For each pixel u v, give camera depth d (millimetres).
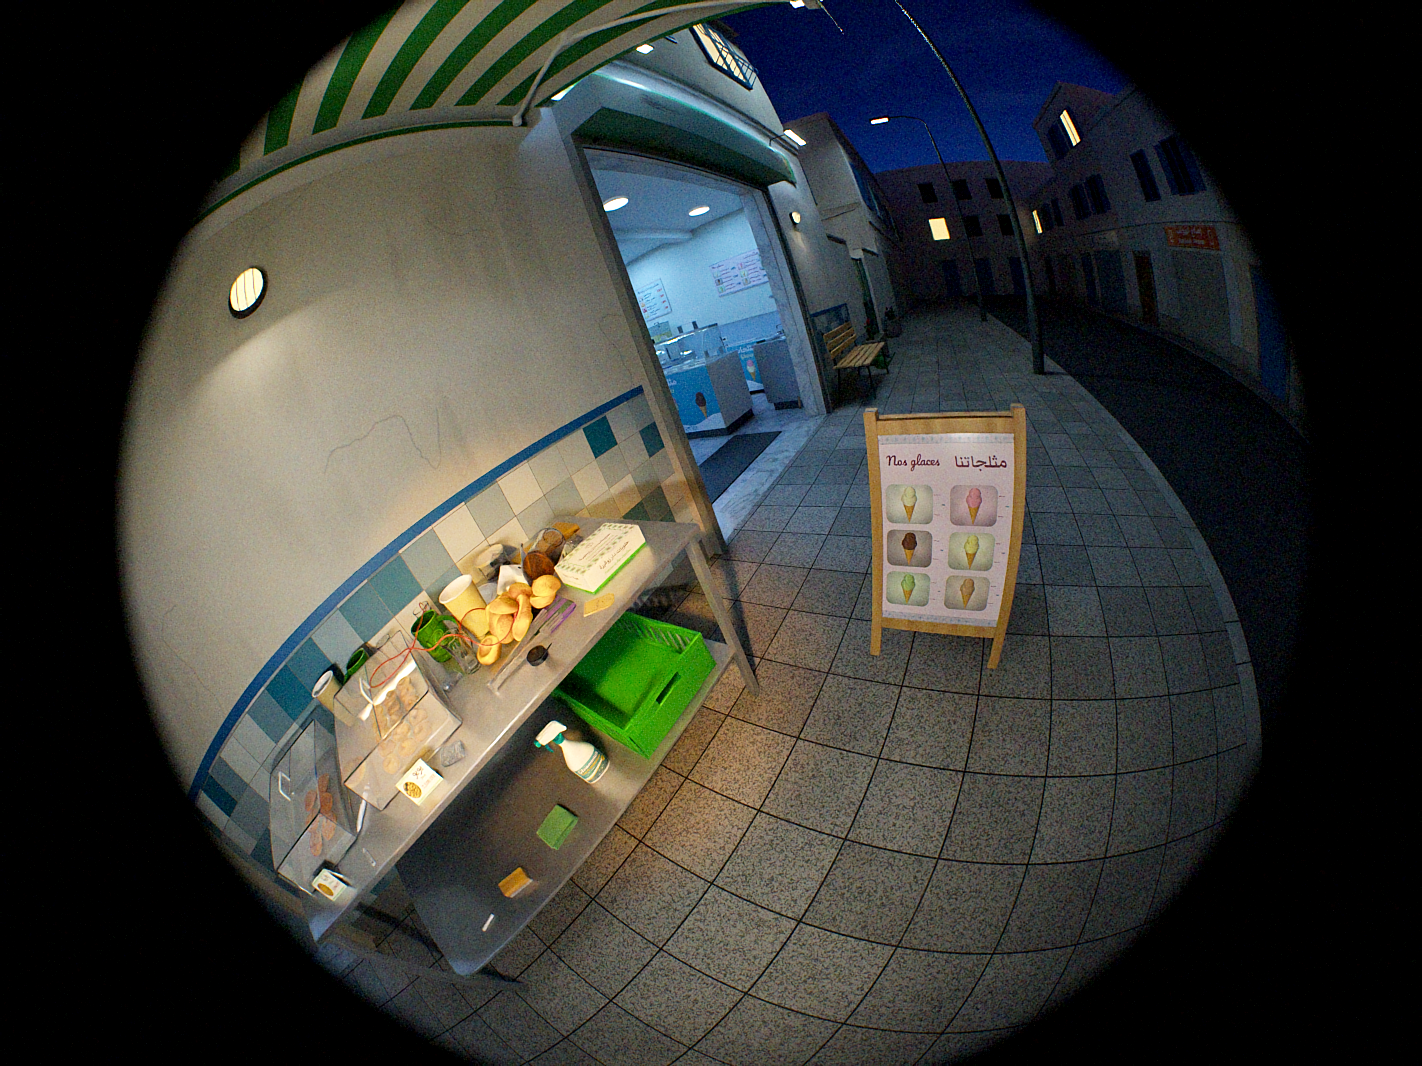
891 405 3667
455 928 384
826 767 1022
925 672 1188
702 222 4905
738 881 745
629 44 494
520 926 453
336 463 727
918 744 964
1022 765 715
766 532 2362
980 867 514
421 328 911
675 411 1916
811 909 606
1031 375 3355
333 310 614
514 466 1278
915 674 1200
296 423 587
